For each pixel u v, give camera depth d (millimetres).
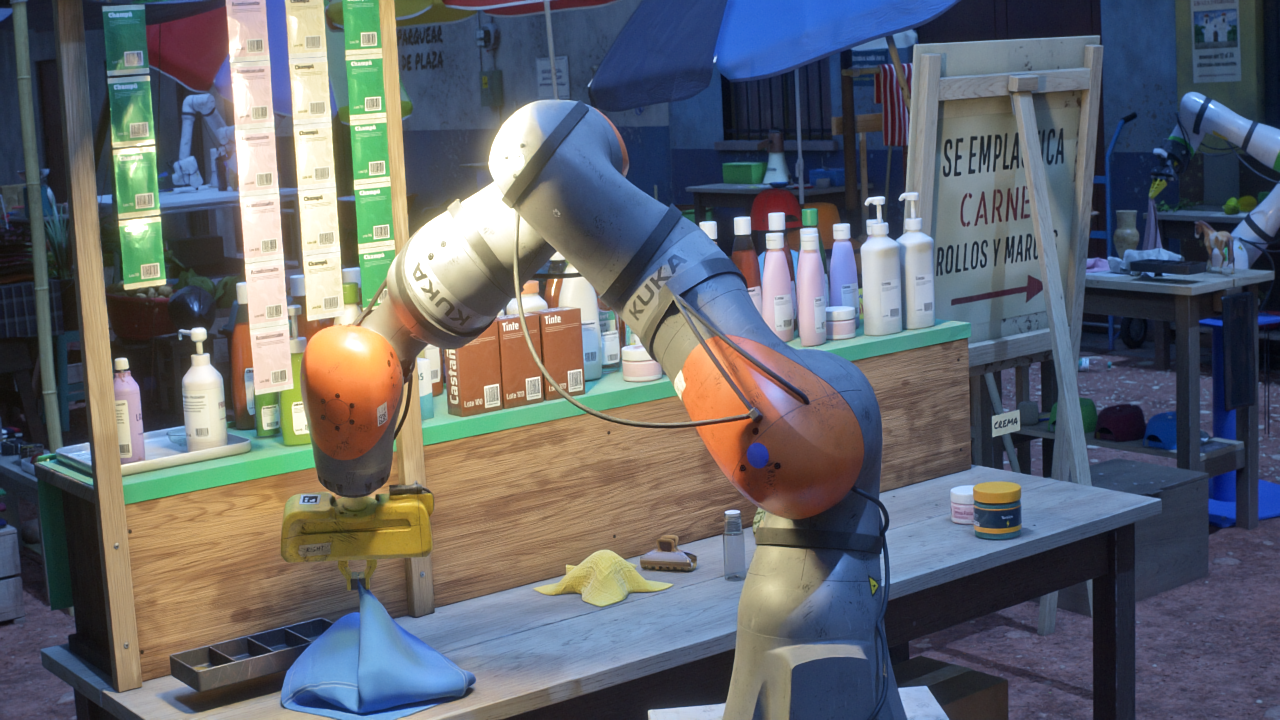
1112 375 9090
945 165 4563
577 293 3110
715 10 5127
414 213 16191
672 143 13139
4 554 5846
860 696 2033
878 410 2120
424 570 2814
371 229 2664
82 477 2599
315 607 2731
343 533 2417
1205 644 4995
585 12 13779
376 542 2428
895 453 3433
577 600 2856
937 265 4619
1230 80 9329
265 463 2661
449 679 2428
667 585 2899
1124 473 5651
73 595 2752
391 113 2715
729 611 2751
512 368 2927
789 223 5756
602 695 2585
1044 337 4895
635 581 2877
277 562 2687
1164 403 8326
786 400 2017
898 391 3425
